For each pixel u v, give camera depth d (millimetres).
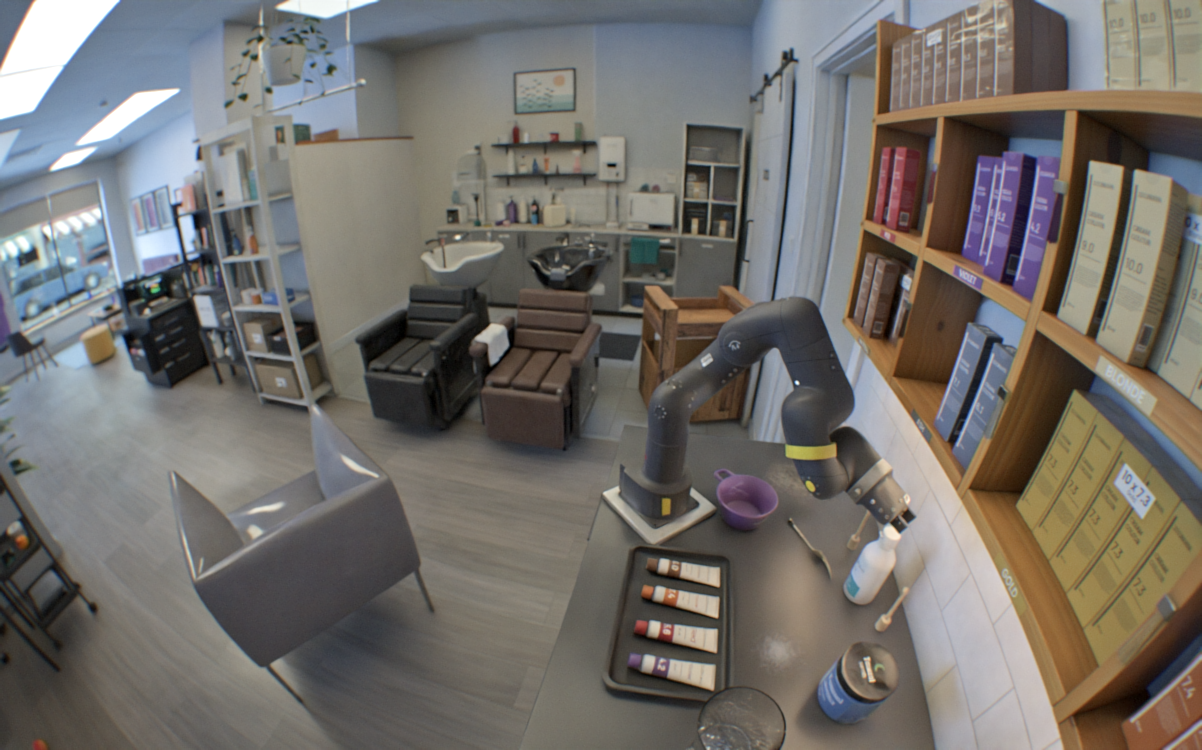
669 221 4046
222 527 1128
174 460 2375
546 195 4551
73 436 2486
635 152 4139
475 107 4253
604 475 2434
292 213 2588
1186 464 155
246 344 2849
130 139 4268
